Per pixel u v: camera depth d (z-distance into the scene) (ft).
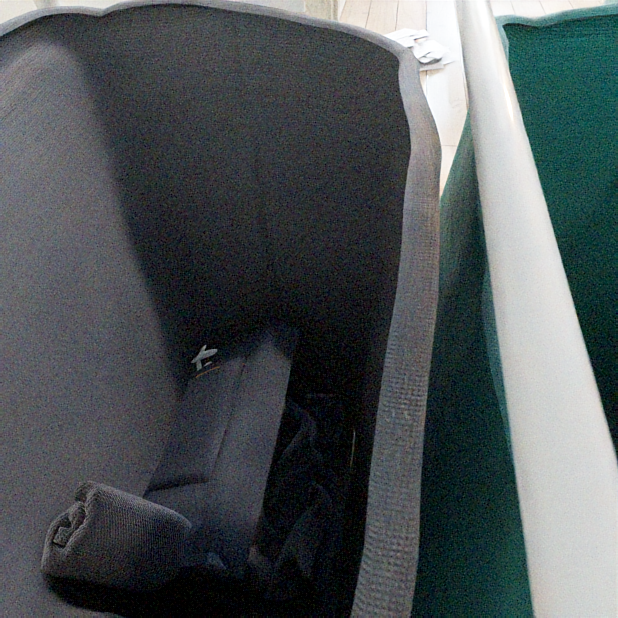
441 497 0.497
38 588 0.876
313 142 0.908
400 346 0.299
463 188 0.663
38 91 0.754
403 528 0.248
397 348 0.299
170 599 1.575
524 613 0.267
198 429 1.261
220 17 0.734
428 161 0.411
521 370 0.188
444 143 4.139
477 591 0.350
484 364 0.390
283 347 1.340
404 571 0.237
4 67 0.687
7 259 0.750
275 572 1.123
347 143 0.905
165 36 0.788
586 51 0.702
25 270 0.790
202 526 1.013
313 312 1.479
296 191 1.026
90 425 1.057
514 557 0.292
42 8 0.806
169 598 1.575
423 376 0.290
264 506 1.342
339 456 2.016
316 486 1.356
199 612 1.518
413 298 0.317
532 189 0.256
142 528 0.923
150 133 0.967
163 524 0.969
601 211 0.933
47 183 0.808
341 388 1.978
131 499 0.942
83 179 0.902
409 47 5.035
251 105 0.864
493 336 0.344
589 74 0.726
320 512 1.304
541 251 0.221
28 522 0.883
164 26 0.774
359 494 1.486
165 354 1.427
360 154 0.918
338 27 0.717
